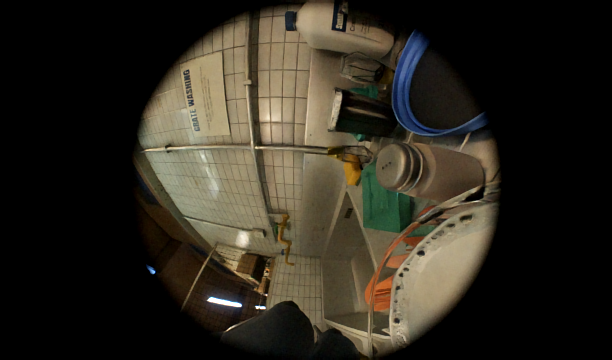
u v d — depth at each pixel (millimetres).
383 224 185
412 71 122
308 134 429
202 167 519
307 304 710
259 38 239
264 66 299
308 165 504
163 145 421
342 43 176
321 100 359
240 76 309
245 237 919
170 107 322
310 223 737
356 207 380
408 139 164
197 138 427
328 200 621
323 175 533
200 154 475
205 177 557
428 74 99
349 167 363
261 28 219
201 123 386
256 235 823
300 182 581
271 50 269
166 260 926
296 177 564
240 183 583
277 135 448
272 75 319
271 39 246
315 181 552
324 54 270
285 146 446
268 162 517
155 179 530
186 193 632
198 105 341
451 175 58
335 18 129
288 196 633
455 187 61
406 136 171
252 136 408
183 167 512
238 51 256
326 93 345
